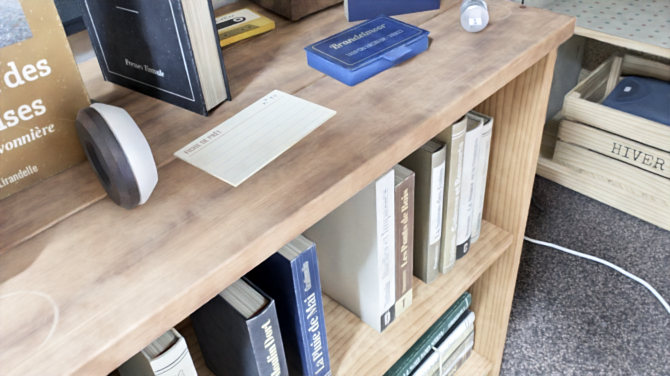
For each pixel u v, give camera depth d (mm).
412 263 703
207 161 463
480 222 818
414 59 582
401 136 474
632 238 1353
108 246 395
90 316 347
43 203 438
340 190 436
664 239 1343
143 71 542
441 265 776
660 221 1367
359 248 653
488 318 972
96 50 571
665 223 1360
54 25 417
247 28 652
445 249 755
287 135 484
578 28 1287
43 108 436
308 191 426
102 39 554
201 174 453
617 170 1418
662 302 1199
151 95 556
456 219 736
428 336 894
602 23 1289
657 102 1399
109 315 346
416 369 890
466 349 1001
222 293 534
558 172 1511
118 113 392
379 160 459
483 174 757
